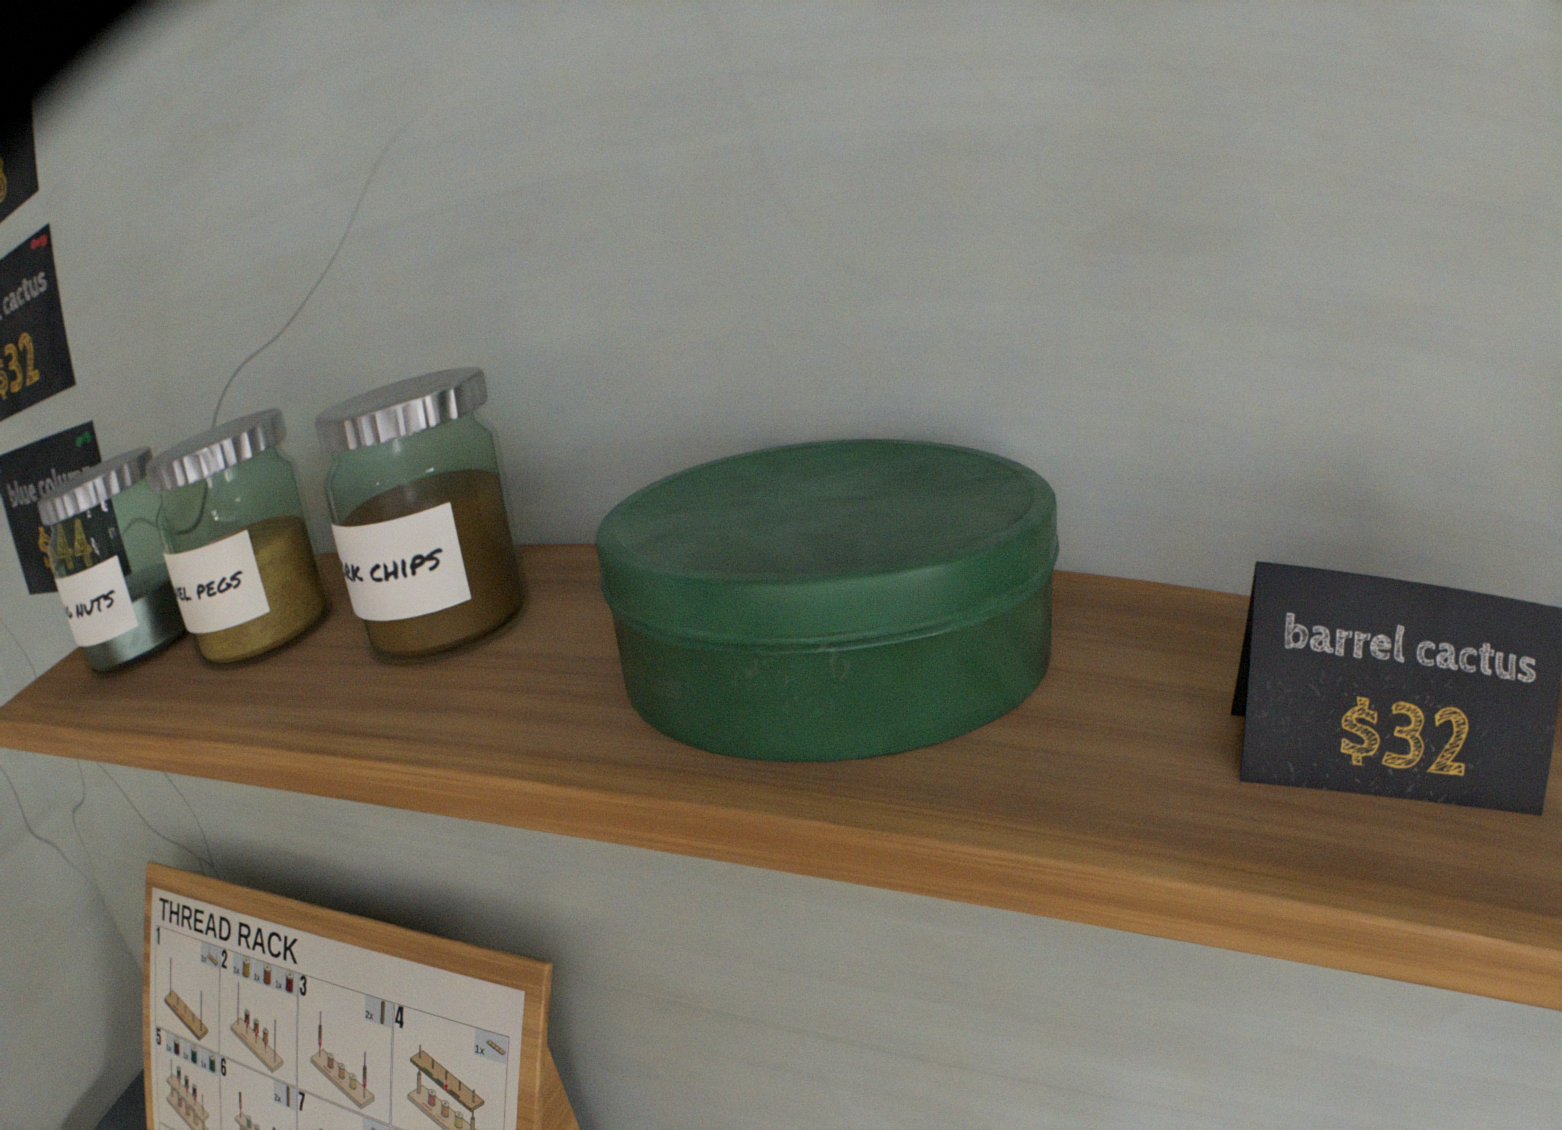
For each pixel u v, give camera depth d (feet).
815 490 1.150
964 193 1.118
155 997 2.516
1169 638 1.249
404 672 1.322
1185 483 1.287
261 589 1.351
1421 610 0.906
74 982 3.090
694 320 1.339
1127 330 1.178
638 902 2.147
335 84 1.155
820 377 1.349
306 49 1.108
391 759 1.143
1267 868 0.906
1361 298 1.042
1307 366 1.127
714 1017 2.299
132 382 1.670
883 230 1.182
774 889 1.999
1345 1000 1.723
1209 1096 1.969
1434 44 0.776
